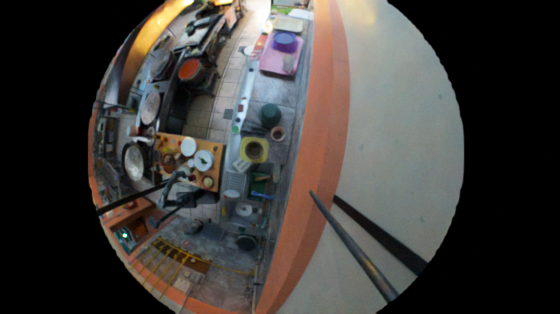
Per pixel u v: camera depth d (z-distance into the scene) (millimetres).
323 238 292
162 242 1394
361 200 201
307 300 203
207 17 1459
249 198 1511
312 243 308
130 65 388
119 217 1024
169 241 1526
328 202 303
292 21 782
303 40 816
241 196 1637
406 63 94
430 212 56
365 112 228
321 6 382
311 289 223
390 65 135
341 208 253
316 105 419
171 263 1054
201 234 2122
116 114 2025
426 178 78
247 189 1635
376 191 169
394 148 145
